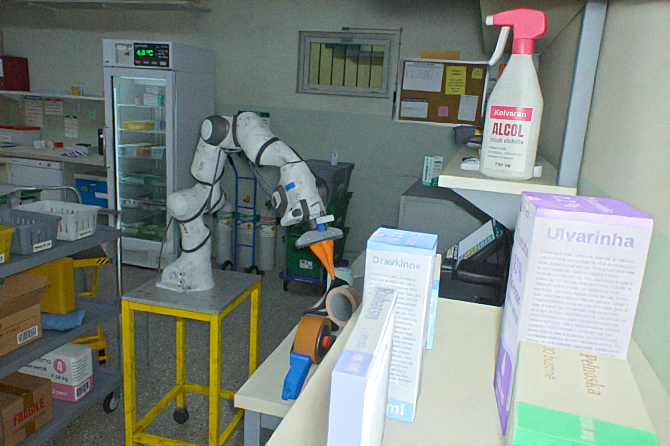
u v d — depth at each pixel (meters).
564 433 0.203
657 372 0.423
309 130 4.524
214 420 1.949
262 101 4.587
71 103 5.121
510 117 0.879
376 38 4.279
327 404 0.345
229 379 2.888
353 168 4.395
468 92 4.100
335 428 0.182
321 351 1.177
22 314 2.033
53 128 5.236
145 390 2.730
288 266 4.183
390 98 4.285
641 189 0.527
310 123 4.510
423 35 4.119
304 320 1.171
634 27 0.636
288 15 4.375
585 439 0.201
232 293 2.022
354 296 1.449
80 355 2.317
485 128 0.918
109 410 2.496
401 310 0.319
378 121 4.349
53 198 4.630
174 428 2.439
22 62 5.089
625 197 0.581
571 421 0.212
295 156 1.709
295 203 1.515
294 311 3.862
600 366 0.260
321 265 4.024
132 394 2.019
